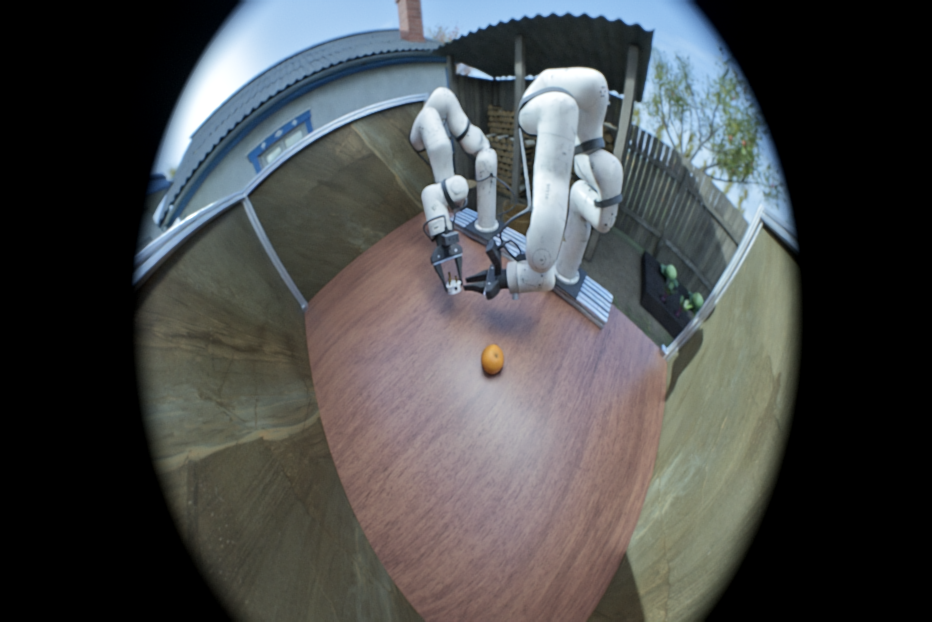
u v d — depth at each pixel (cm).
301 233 60.5
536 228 32.7
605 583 14.9
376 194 84.4
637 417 37.3
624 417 38.6
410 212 107.3
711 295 21.1
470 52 141.5
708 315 22.9
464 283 72.7
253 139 77.5
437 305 67.5
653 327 129.1
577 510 29.1
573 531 26.4
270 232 46.3
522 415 44.7
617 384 44.5
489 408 46.6
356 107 187.5
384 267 83.8
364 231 89.2
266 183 35.7
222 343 13.3
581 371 49.0
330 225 71.8
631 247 207.2
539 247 34.3
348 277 83.4
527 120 28.2
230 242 20.3
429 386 51.0
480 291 51.8
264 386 24.3
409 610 16.8
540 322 60.1
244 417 14.1
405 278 77.5
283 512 12.4
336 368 55.1
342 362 56.4
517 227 185.4
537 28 70.5
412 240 94.6
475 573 24.3
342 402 48.4
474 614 17.7
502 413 45.6
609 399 42.7
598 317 55.2
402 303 69.5
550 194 29.6
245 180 94.9
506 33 89.5
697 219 95.7
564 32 62.3
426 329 62.0
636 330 53.7
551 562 23.2
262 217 40.1
